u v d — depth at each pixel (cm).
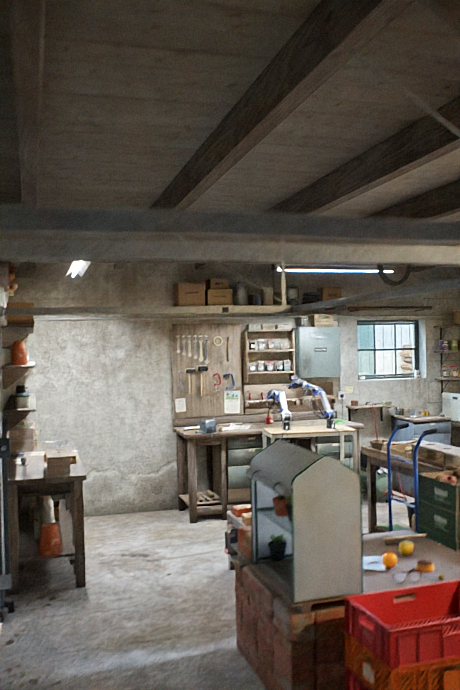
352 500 314.8
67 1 196.1
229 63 243.2
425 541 396.0
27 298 688.1
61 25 211.2
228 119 293.6
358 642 286.6
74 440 700.1
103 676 357.3
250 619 362.0
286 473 317.0
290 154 362.6
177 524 666.6
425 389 813.3
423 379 812.6
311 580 308.7
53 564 548.2
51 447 637.5
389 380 800.0
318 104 287.4
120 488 712.7
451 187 431.4
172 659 375.9
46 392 692.7
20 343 512.5
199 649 388.0
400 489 781.8
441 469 478.7
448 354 822.3
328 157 370.0
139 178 407.6
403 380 805.1
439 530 395.8
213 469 727.9
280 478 320.7
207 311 473.6
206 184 349.6
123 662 373.3
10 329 505.1
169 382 727.8
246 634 370.0
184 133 323.1
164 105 284.4
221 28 215.8
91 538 622.5
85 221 136.7
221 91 270.5
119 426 712.9
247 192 451.3
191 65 244.2
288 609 312.4
